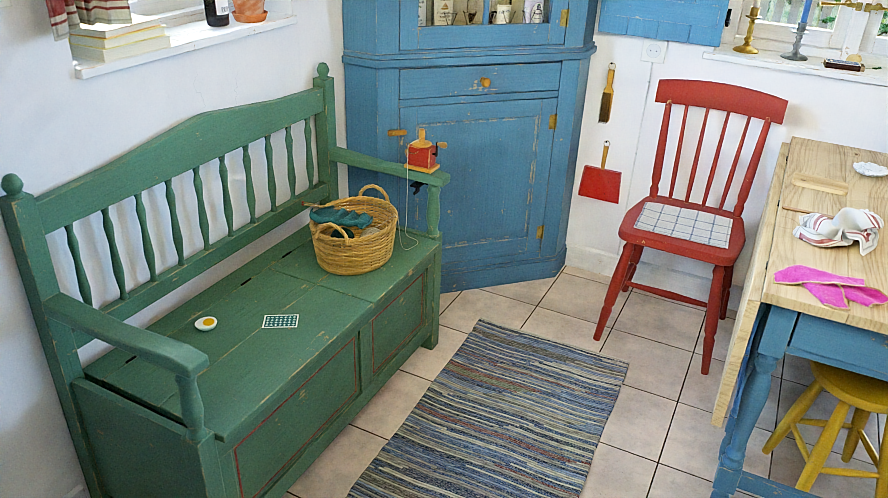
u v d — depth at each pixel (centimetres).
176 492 155.5
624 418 216.7
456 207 260.5
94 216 157.6
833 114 228.9
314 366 174.1
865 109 223.8
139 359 163.8
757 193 251.4
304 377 171.1
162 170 166.4
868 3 223.0
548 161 263.1
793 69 225.7
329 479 191.0
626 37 249.2
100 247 161.3
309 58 214.1
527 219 274.0
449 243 268.1
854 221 169.6
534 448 203.2
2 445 150.4
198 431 140.2
